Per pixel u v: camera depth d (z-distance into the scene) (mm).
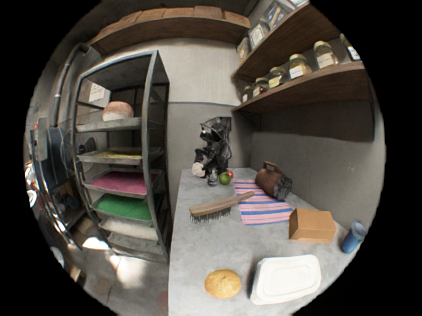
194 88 850
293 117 498
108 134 756
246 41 523
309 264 69
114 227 548
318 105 310
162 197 835
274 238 229
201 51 788
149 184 459
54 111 328
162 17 406
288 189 407
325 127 291
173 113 864
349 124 152
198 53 789
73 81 531
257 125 901
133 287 270
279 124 628
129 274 387
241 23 507
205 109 893
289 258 112
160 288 358
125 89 710
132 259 564
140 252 681
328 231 121
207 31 641
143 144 429
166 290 352
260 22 295
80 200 818
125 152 754
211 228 305
